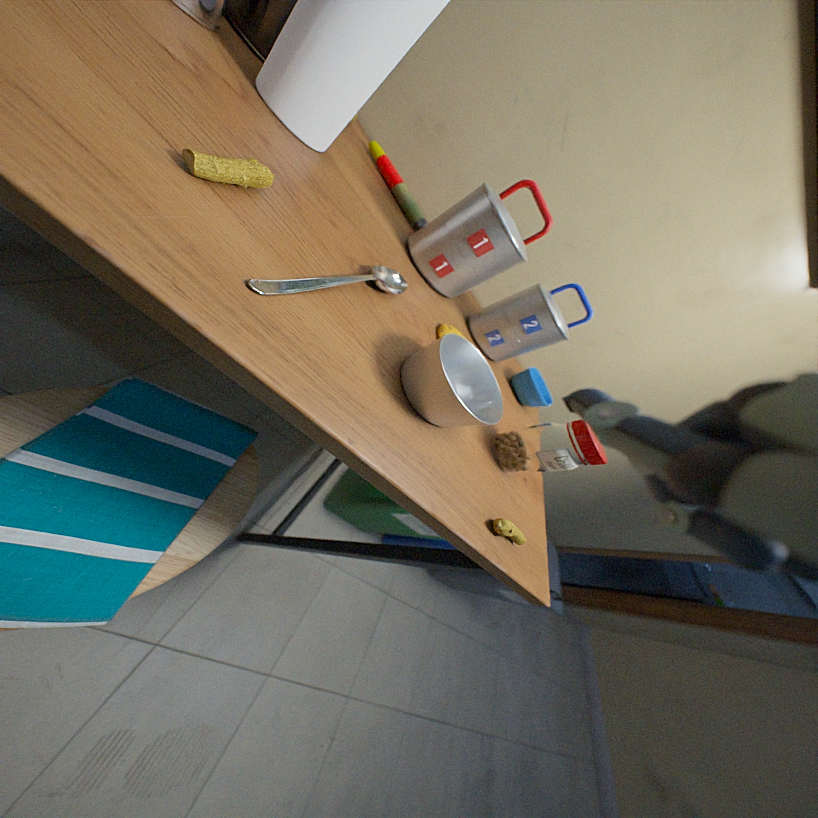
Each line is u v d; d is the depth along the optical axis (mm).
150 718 516
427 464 227
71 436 276
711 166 375
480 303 595
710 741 1506
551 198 443
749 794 1342
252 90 243
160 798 492
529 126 395
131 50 162
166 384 735
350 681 797
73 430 278
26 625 223
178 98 175
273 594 736
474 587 1106
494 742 1109
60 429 272
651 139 373
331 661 780
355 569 941
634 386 632
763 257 424
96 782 453
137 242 125
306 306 191
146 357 724
